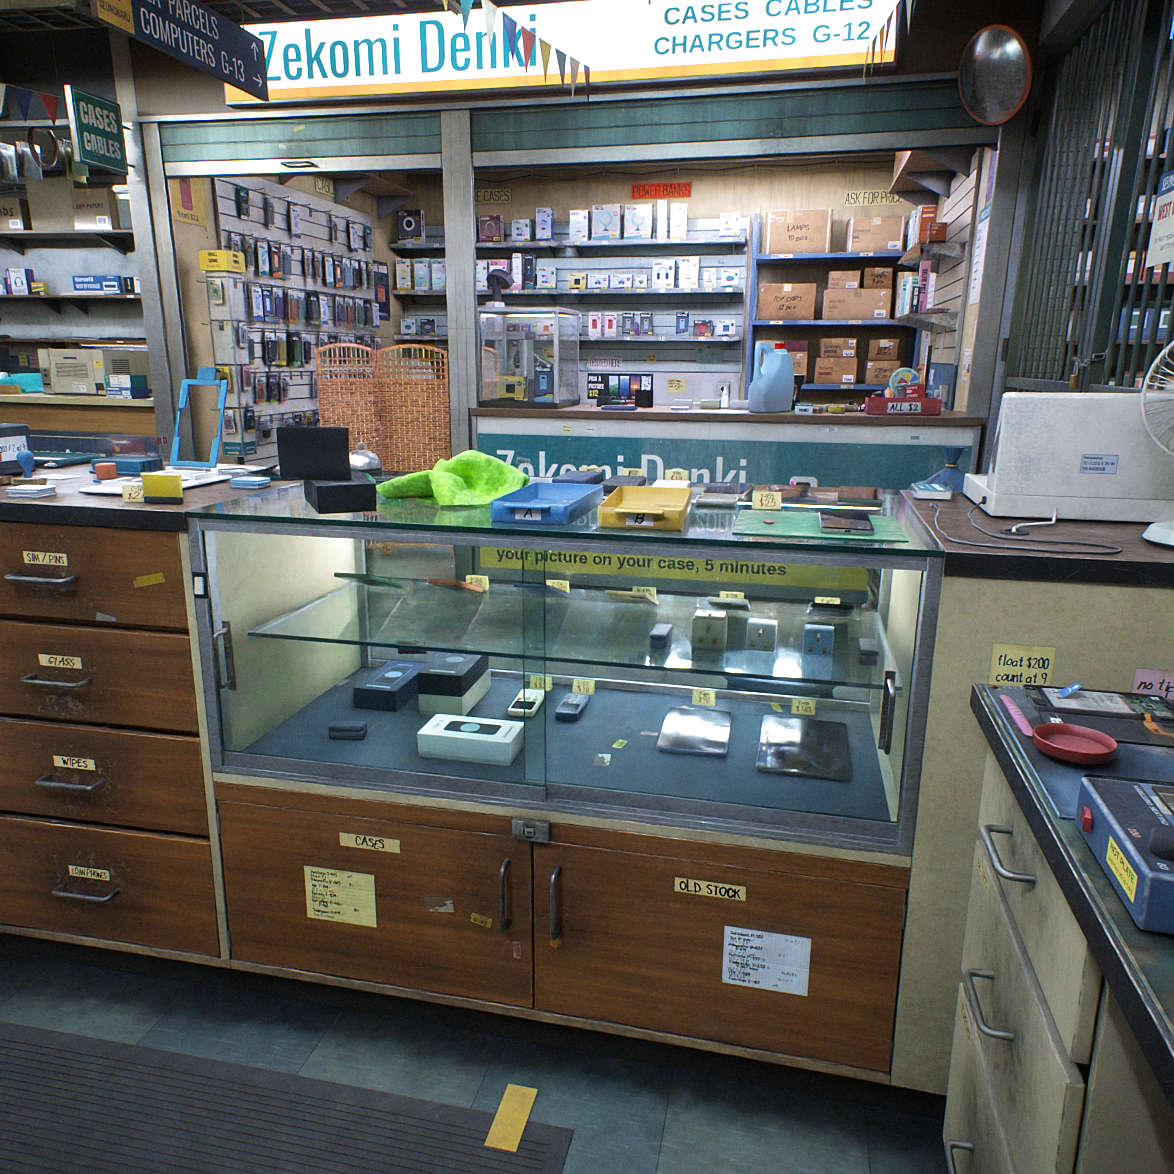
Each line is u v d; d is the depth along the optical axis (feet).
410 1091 4.856
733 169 21.239
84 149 13.285
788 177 21.016
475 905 4.913
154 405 15.256
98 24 12.111
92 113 13.399
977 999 3.360
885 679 4.169
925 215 15.274
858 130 12.007
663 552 4.196
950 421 12.567
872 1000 4.508
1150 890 2.137
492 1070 4.996
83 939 5.613
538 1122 4.657
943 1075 4.510
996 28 10.709
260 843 5.143
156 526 4.765
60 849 5.485
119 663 5.060
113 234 24.324
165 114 14.011
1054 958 2.795
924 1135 4.625
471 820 4.783
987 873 3.688
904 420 12.697
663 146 12.565
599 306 22.614
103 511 4.816
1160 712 3.462
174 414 15.278
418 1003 5.316
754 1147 4.537
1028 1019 3.031
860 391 21.763
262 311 17.145
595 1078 4.946
